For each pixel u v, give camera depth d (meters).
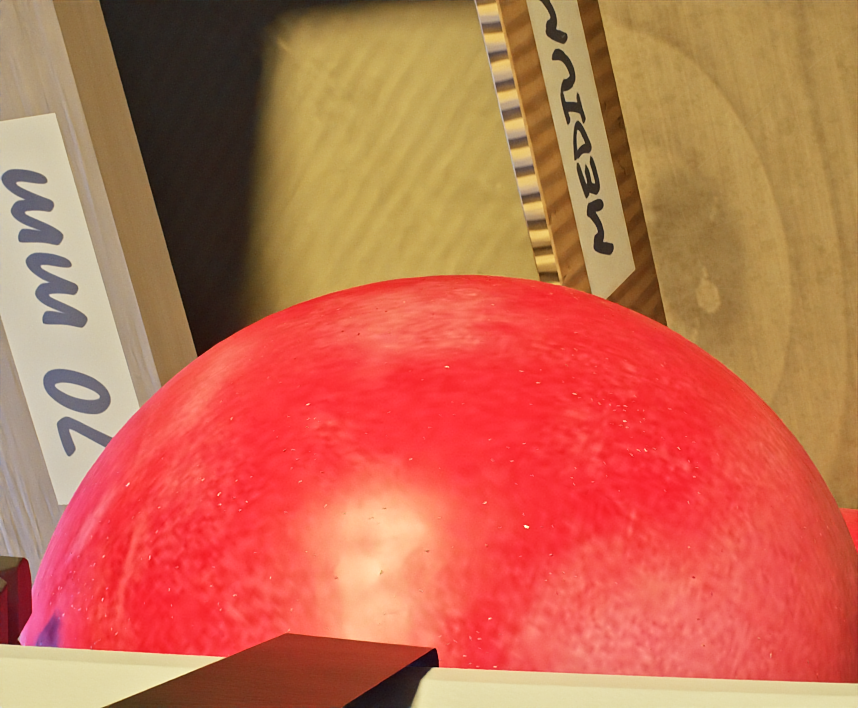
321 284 0.600
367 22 0.563
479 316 0.197
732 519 0.186
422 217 0.578
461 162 0.567
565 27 0.532
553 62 0.524
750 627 0.183
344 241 0.591
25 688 0.131
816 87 0.538
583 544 0.179
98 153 0.451
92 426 0.478
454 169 0.569
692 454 0.188
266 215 0.599
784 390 0.574
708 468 0.188
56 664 0.135
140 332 0.463
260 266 0.606
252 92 0.586
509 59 0.504
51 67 0.446
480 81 0.556
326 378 0.190
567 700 0.133
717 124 0.553
